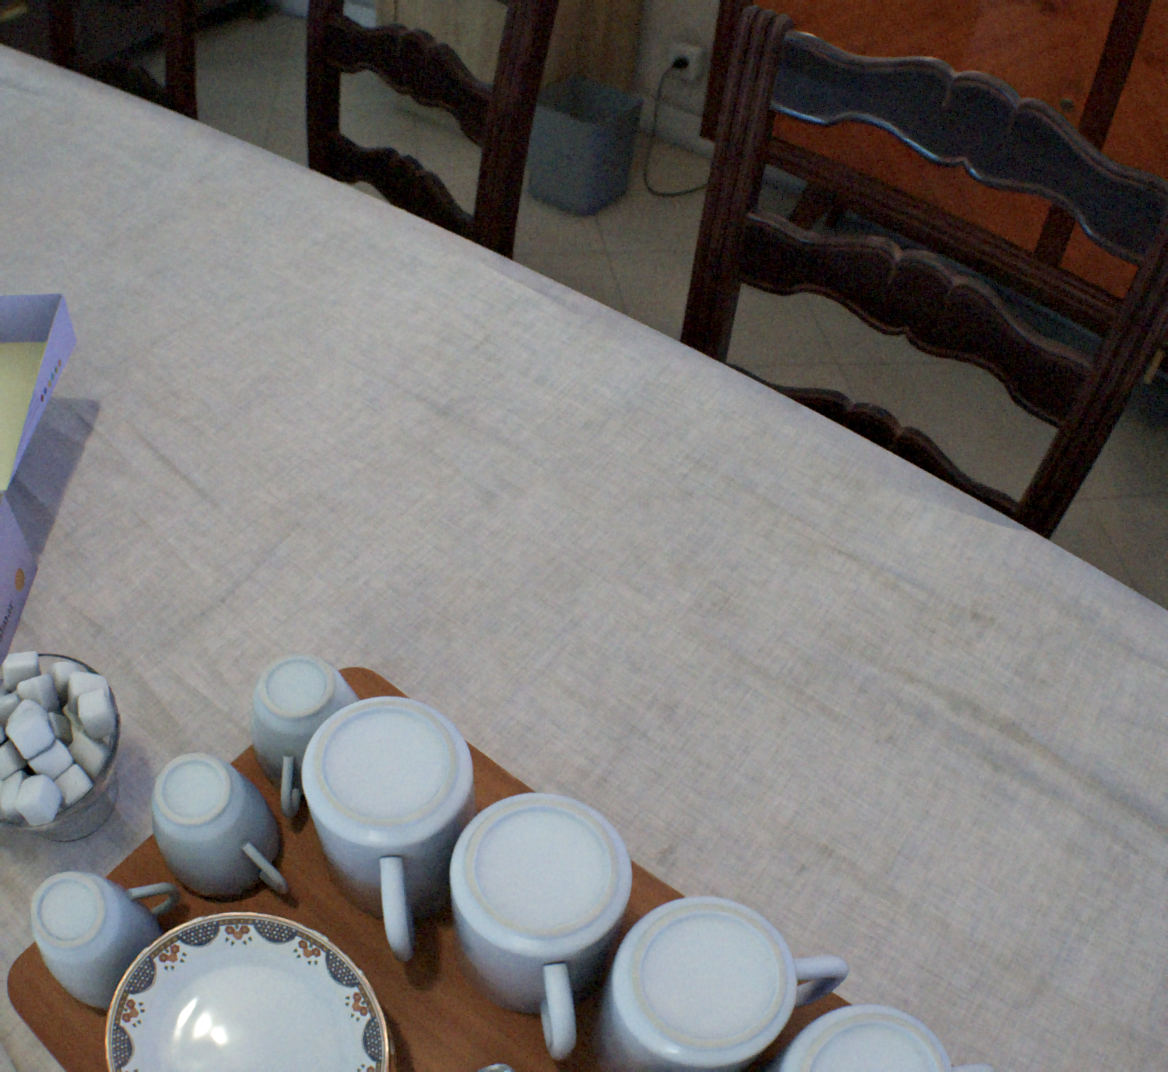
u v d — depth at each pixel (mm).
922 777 563
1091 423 864
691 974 374
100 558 621
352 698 497
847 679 605
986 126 808
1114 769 566
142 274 826
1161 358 1660
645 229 2305
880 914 505
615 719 578
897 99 836
